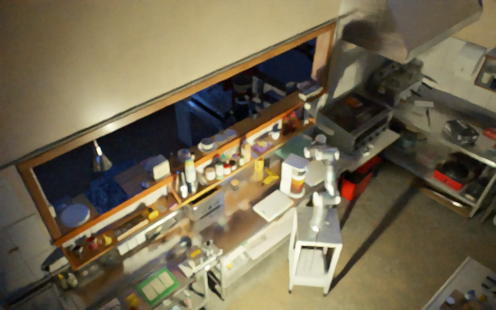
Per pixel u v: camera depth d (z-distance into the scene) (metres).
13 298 3.110
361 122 4.567
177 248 3.533
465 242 4.569
